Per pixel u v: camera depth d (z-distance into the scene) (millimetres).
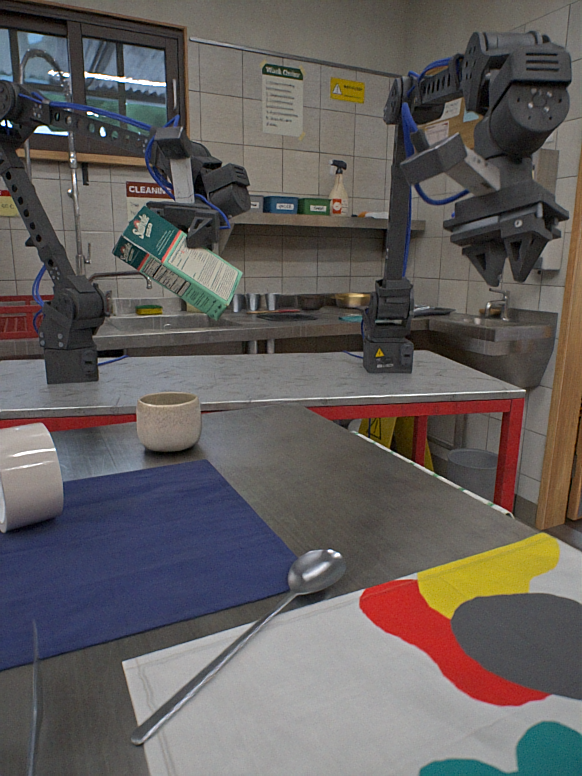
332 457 701
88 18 2134
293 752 281
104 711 306
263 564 454
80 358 1072
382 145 2808
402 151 1030
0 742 285
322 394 1002
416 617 389
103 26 2168
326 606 400
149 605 399
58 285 1055
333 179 2727
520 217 513
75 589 416
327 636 369
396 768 272
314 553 454
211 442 753
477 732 293
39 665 326
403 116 483
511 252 532
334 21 2560
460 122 2440
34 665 292
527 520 2323
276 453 714
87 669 337
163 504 562
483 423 2509
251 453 713
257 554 469
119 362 1284
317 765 274
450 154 471
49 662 343
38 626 375
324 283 2832
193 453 711
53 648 354
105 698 315
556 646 359
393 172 1046
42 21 2105
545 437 2207
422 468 729
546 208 519
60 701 312
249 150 2509
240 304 2518
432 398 1017
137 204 2341
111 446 734
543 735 291
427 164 474
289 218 2377
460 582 431
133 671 335
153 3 2209
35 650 301
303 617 388
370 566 454
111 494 584
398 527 521
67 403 927
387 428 2596
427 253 2740
